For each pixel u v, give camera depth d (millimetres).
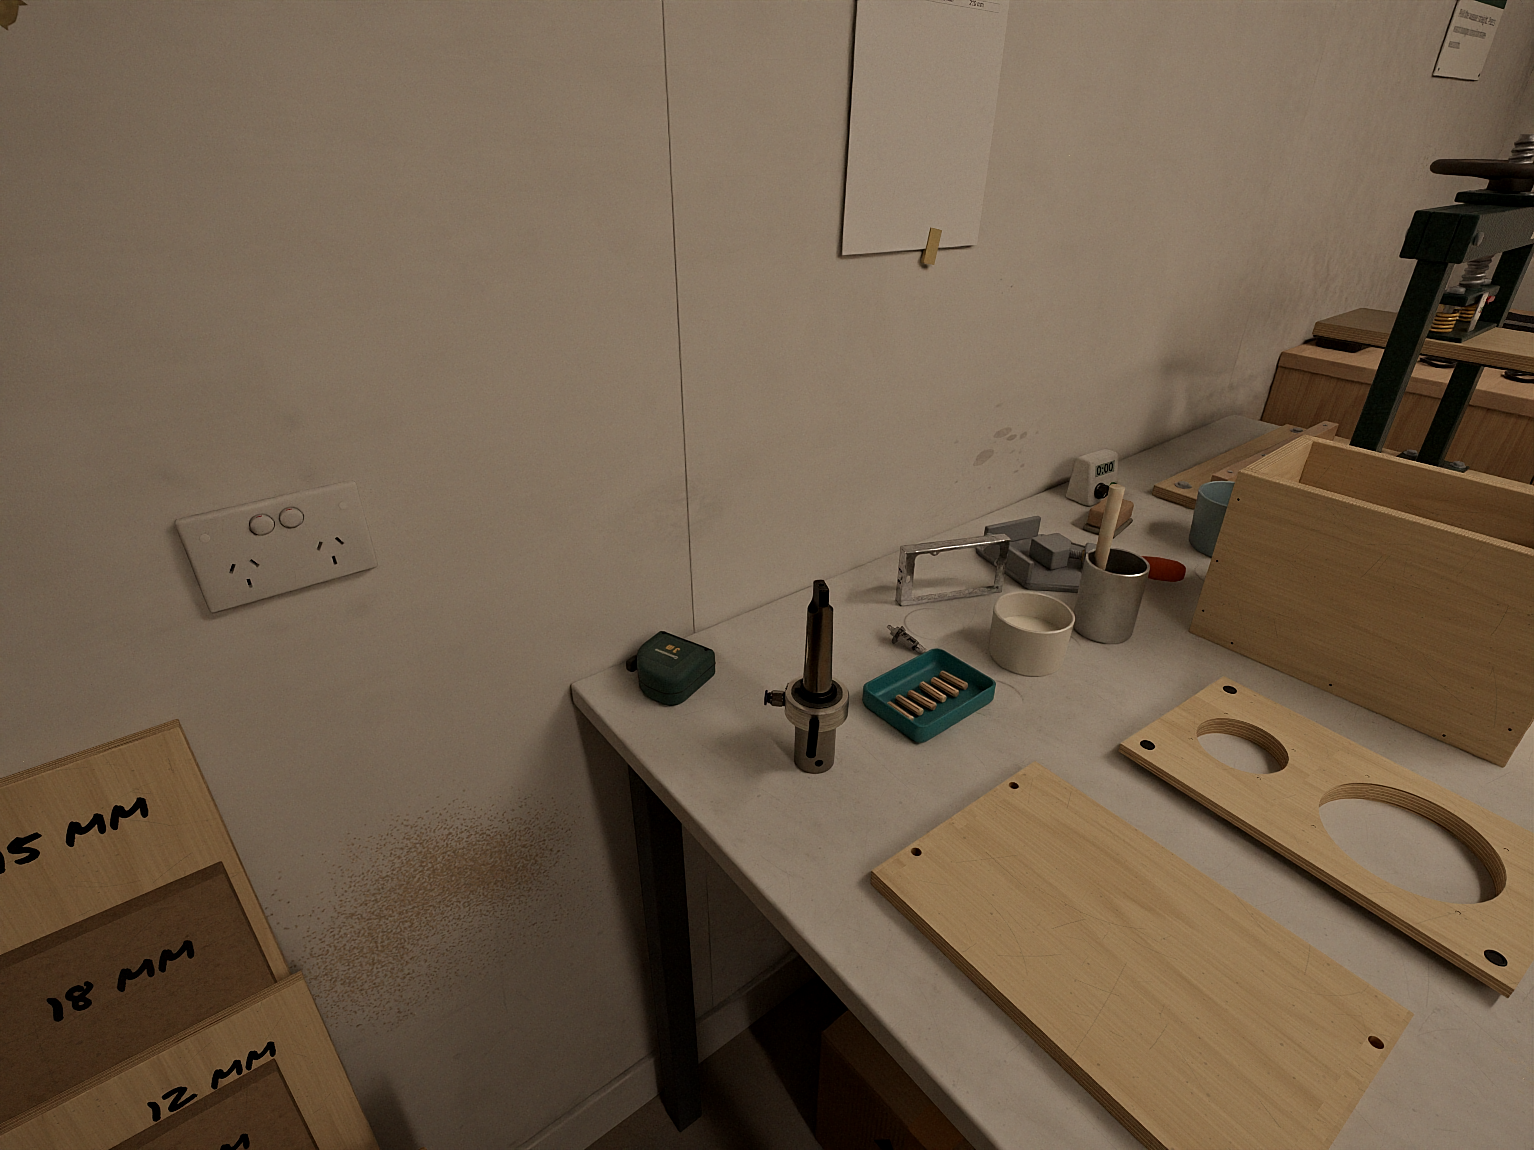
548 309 640
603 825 911
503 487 676
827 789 672
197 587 562
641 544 789
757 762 700
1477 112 1751
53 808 543
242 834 652
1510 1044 483
